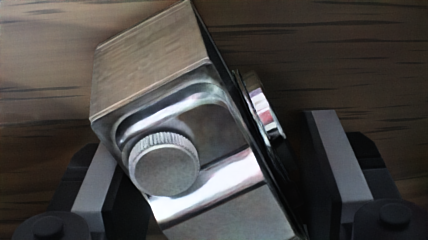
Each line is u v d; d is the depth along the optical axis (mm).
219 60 103
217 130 84
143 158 80
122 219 88
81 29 106
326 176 85
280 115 125
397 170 142
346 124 130
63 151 121
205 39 94
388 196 85
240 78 102
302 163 114
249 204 87
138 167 81
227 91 85
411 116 132
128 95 85
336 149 93
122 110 84
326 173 86
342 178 84
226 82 94
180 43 91
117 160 89
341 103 126
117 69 95
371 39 117
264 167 94
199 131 84
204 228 89
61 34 106
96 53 105
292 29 113
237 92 105
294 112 125
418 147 138
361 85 124
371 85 124
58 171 124
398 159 139
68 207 88
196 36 90
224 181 87
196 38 89
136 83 87
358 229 70
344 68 121
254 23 111
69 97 114
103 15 105
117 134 86
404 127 133
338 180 84
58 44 107
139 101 84
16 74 109
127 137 84
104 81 93
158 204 88
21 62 107
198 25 94
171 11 103
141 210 106
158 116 84
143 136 83
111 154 89
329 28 114
